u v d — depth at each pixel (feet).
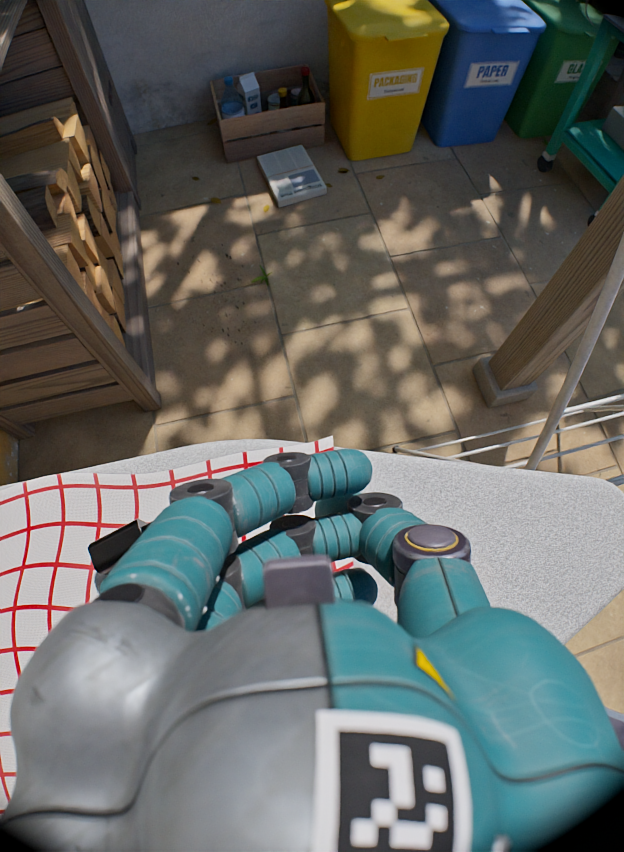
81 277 3.539
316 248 5.284
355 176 5.752
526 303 4.858
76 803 0.240
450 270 5.074
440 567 0.570
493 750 0.250
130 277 4.839
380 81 4.788
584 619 1.138
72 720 0.256
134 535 1.151
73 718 0.256
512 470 1.318
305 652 0.244
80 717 0.257
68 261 3.315
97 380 3.787
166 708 0.256
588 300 2.827
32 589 1.236
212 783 0.177
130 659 0.286
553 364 4.554
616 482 1.570
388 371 4.612
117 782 0.248
